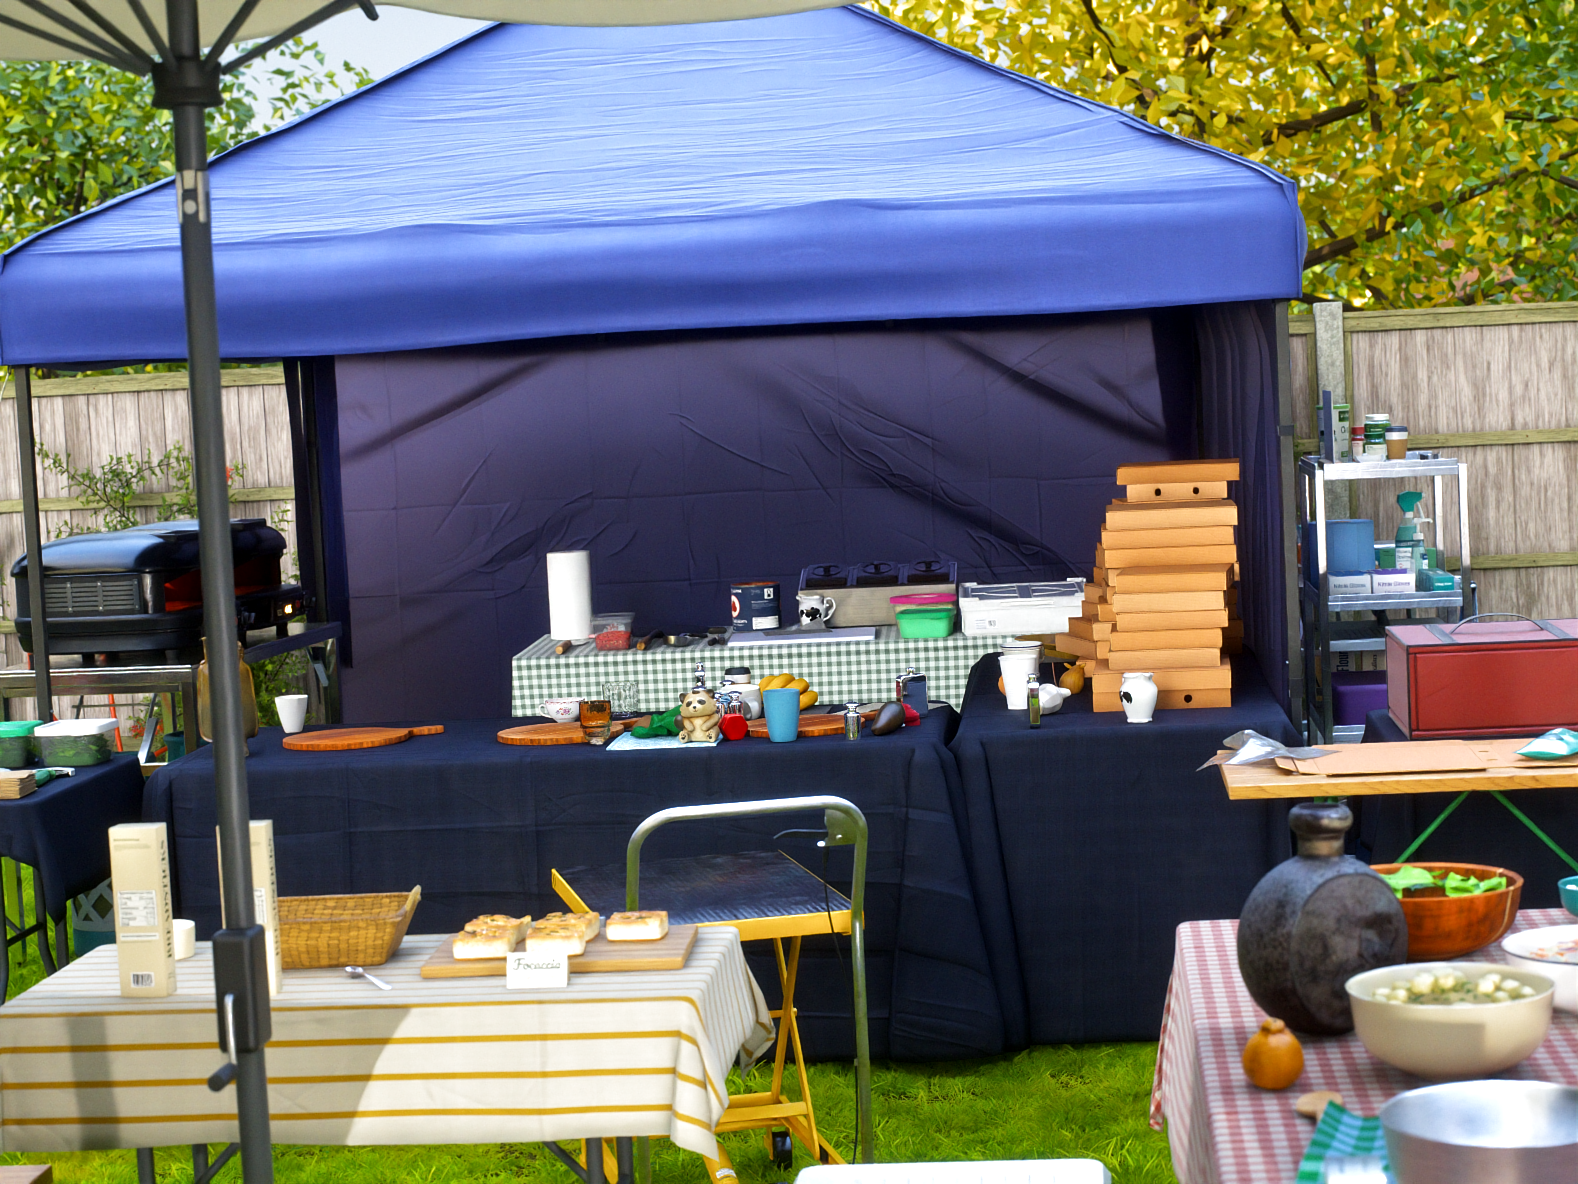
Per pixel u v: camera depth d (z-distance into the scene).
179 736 9.125
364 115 7.853
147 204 7.476
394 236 7.190
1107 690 7.041
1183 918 6.726
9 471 11.815
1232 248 6.970
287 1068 4.155
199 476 3.587
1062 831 6.745
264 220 7.378
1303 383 11.298
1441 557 8.896
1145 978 6.750
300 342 7.216
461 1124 4.132
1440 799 6.212
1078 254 6.998
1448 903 3.982
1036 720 6.793
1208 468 7.900
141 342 7.249
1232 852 6.702
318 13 3.539
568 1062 4.113
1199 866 6.719
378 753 6.955
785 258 7.054
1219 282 6.969
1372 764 5.824
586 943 4.418
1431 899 3.980
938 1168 4.509
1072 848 6.739
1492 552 11.283
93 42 3.485
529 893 6.757
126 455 11.531
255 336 7.218
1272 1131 3.244
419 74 8.018
